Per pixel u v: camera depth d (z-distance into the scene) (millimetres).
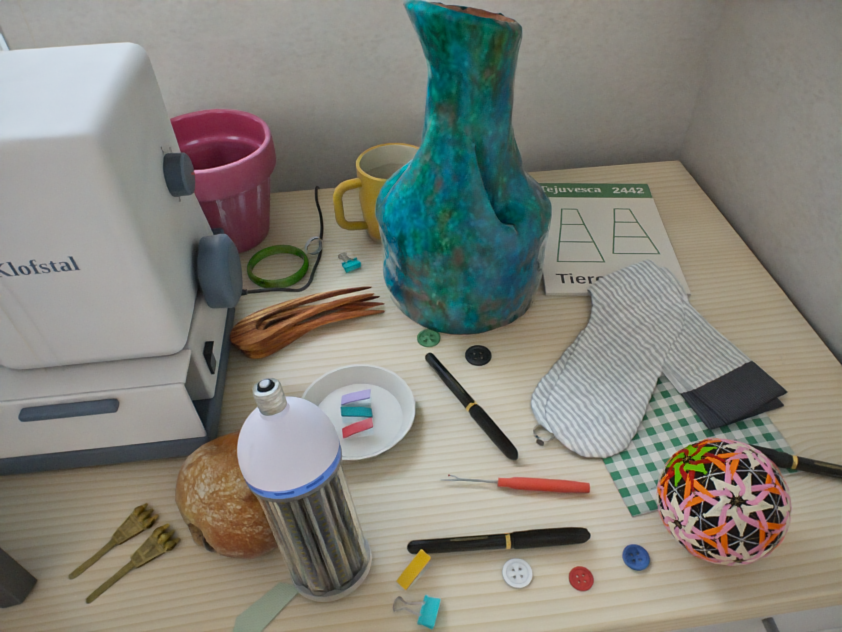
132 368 467
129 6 671
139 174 406
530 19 734
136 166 402
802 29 622
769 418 543
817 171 622
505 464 516
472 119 501
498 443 519
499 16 499
